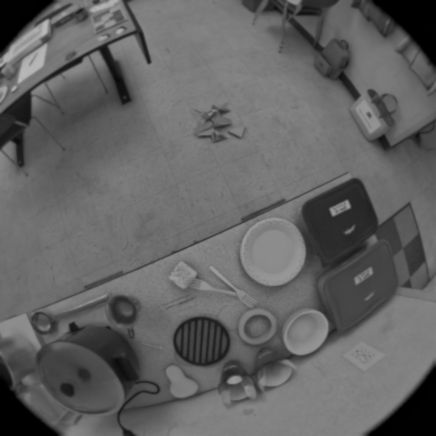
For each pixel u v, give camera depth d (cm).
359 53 135.3
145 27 181.0
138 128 164.3
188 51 175.7
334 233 59.2
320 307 63.4
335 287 56.5
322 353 54.5
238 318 62.7
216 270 64.2
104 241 153.1
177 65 173.1
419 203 163.0
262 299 63.5
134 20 99.9
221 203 158.2
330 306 55.5
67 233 153.0
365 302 55.9
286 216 66.7
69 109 166.5
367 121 155.3
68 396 36.0
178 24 181.7
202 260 64.6
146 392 57.6
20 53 88.3
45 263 149.3
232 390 52.8
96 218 155.0
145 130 164.1
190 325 61.0
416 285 152.8
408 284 152.9
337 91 174.4
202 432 39.3
